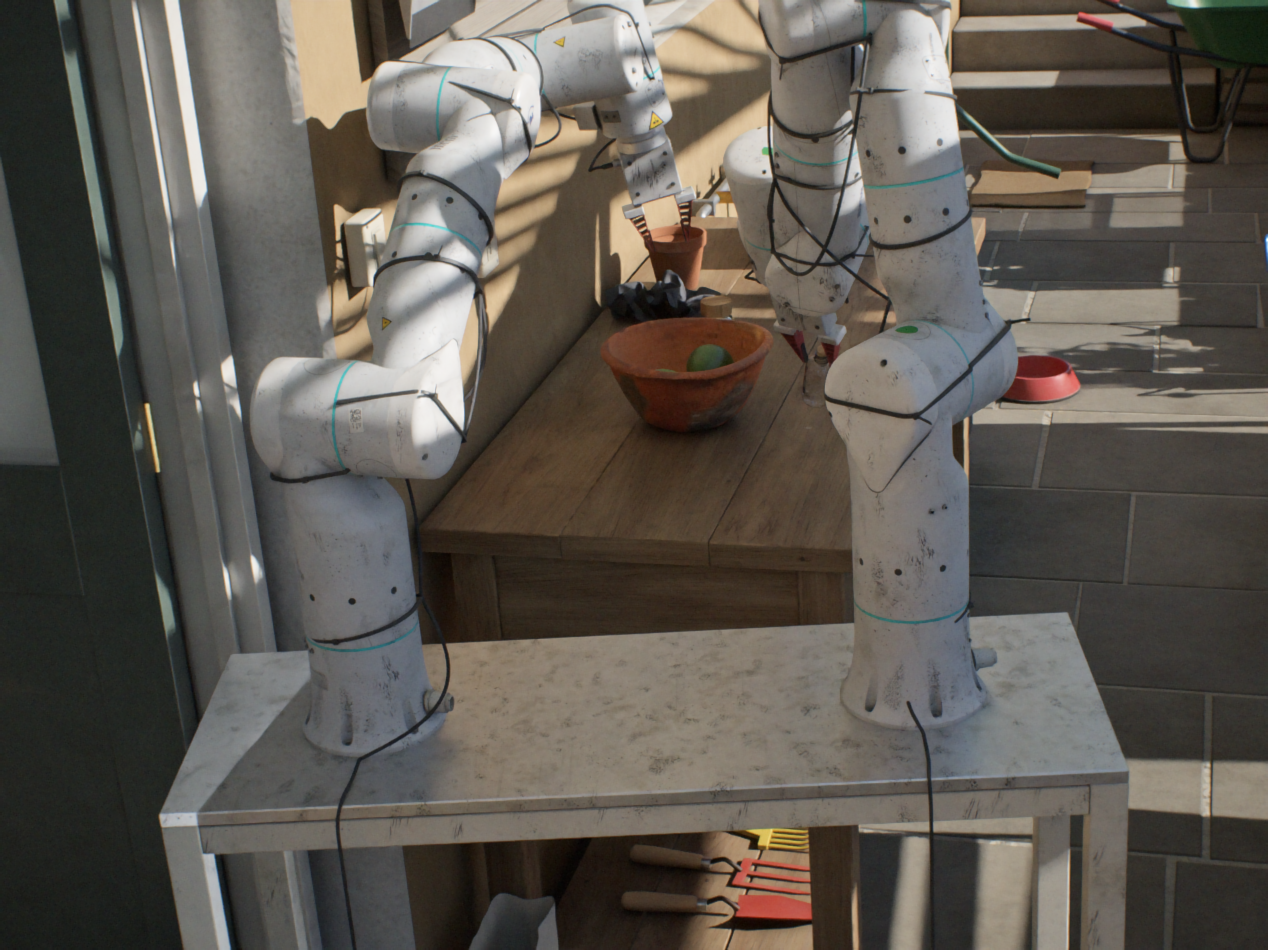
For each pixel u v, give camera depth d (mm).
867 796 2083
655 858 3087
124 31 2253
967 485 2120
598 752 2165
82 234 2330
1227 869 3287
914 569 2110
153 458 2472
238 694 2342
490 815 2101
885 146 2033
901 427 2027
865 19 2013
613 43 2559
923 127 2021
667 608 2649
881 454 2056
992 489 4770
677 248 3469
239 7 2286
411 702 2209
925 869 3343
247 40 2299
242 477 2468
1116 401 5240
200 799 2131
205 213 2350
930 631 2139
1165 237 6549
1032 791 2076
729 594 2617
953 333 2082
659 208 3851
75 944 2784
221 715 2298
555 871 3355
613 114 2701
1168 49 7256
